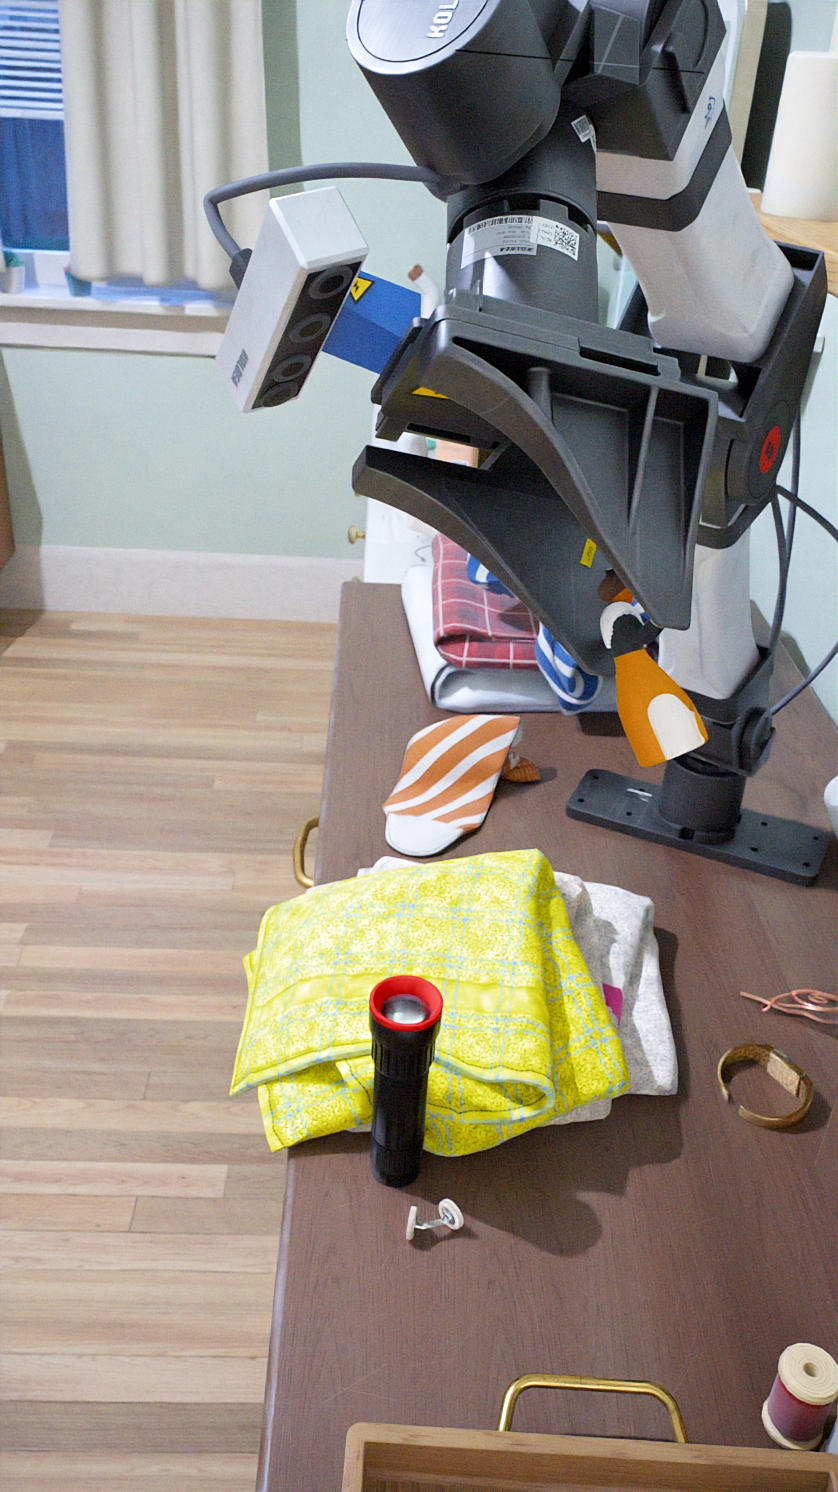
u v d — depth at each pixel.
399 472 0.443
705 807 0.914
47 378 2.964
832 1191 0.648
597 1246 0.621
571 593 0.451
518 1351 0.569
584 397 0.403
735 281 0.597
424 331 0.384
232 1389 1.426
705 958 0.825
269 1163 1.713
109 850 2.336
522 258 0.420
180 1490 1.325
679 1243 0.626
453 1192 0.646
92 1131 1.744
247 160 2.646
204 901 2.217
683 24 0.439
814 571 1.271
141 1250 1.580
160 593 3.245
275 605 3.270
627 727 0.426
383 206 2.780
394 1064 0.597
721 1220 0.640
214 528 3.169
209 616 3.283
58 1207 1.630
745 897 0.887
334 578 3.233
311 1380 0.551
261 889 2.257
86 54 2.486
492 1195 0.645
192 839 2.383
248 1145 1.738
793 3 1.408
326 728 2.792
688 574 0.404
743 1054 0.737
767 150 1.484
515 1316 0.585
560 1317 0.586
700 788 0.907
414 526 1.663
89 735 2.706
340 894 0.752
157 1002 1.981
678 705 0.416
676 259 0.566
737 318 0.612
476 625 1.117
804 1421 0.523
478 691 1.107
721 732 0.842
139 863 2.305
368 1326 0.576
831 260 0.691
